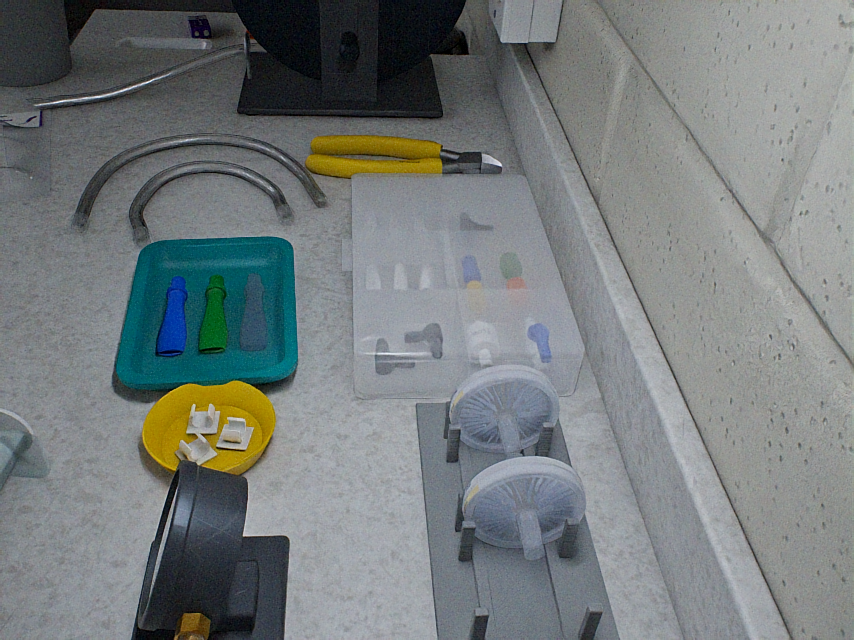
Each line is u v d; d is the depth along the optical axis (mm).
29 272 547
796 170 306
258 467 429
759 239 336
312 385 478
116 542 390
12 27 724
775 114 315
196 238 588
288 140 709
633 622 371
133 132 706
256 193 639
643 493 413
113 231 589
